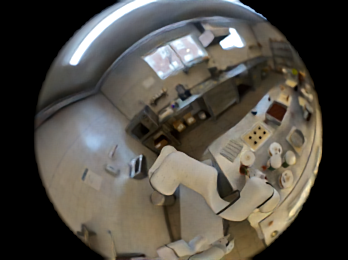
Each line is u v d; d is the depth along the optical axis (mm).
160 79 1743
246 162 399
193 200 585
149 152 2157
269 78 1405
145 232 518
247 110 1576
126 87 1622
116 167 1020
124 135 1639
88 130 802
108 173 822
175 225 874
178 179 199
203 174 174
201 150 1772
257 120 526
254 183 110
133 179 1172
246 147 488
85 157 590
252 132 509
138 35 653
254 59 1377
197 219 429
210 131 1958
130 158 1430
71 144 429
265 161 324
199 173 178
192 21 577
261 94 1460
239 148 515
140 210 814
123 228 373
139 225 572
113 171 854
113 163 1010
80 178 377
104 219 293
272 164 234
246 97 1817
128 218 559
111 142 1198
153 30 706
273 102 418
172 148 349
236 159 491
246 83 1835
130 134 1737
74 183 260
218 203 156
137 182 1200
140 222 629
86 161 580
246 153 433
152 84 1771
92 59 397
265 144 381
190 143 2103
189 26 850
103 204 445
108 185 702
